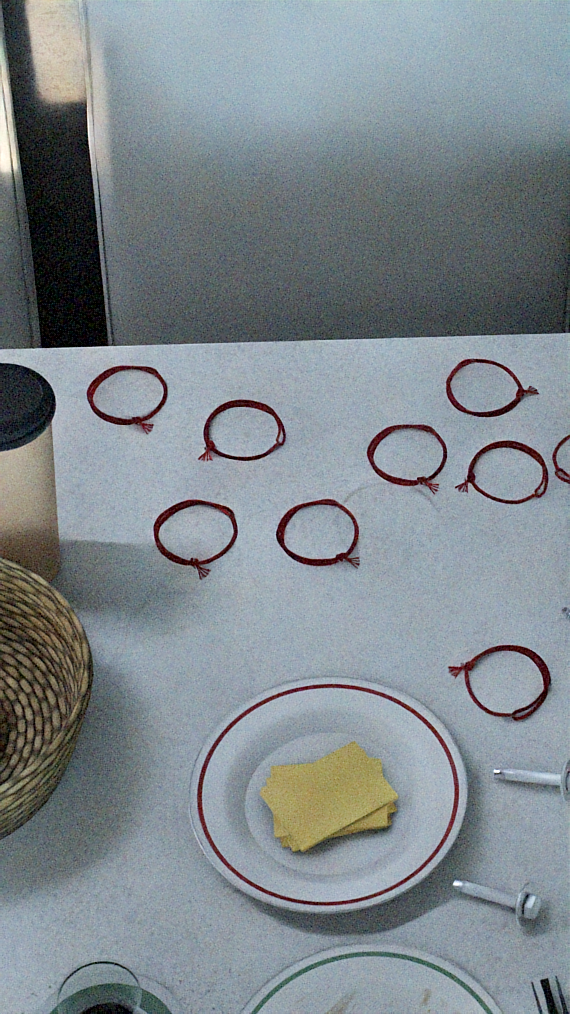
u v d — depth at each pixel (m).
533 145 2.330
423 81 2.267
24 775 1.689
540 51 2.262
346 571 1.945
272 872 1.727
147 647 1.878
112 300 2.410
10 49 2.351
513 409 2.082
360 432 2.051
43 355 2.087
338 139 2.299
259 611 1.910
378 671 1.878
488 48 2.252
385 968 1.678
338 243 2.377
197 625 1.896
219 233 2.359
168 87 2.246
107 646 1.876
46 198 2.499
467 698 1.866
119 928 1.706
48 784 1.733
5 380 1.800
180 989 1.677
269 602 1.917
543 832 1.786
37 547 1.868
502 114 2.302
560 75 2.282
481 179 2.348
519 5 2.229
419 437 2.051
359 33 2.226
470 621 1.918
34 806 1.739
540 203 2.376
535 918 1.735
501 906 1.740
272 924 1.717
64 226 2.531
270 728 1.815
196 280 2.394
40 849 1.746
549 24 2.245
